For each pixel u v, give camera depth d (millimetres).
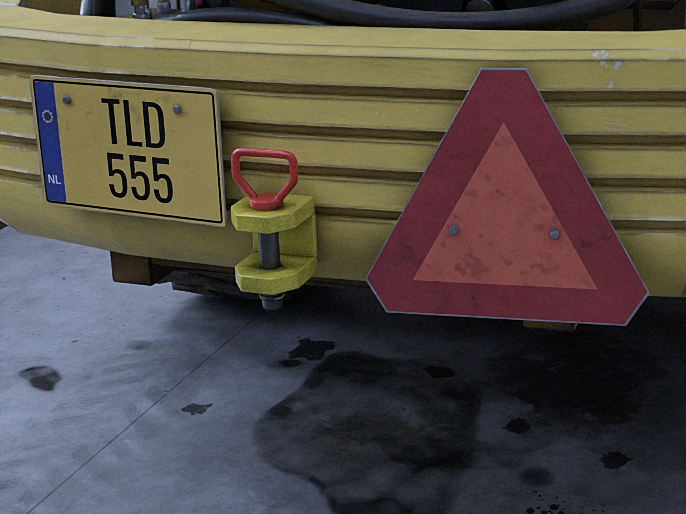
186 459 2724
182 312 3470
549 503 2508
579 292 1911
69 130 2121
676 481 2565
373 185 1969
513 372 3051
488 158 1878
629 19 3198
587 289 1906
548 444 2724
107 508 2554
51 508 2562
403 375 3059
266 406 2937
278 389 3015
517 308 1941
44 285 3695
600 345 3172
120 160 2095
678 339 3187
